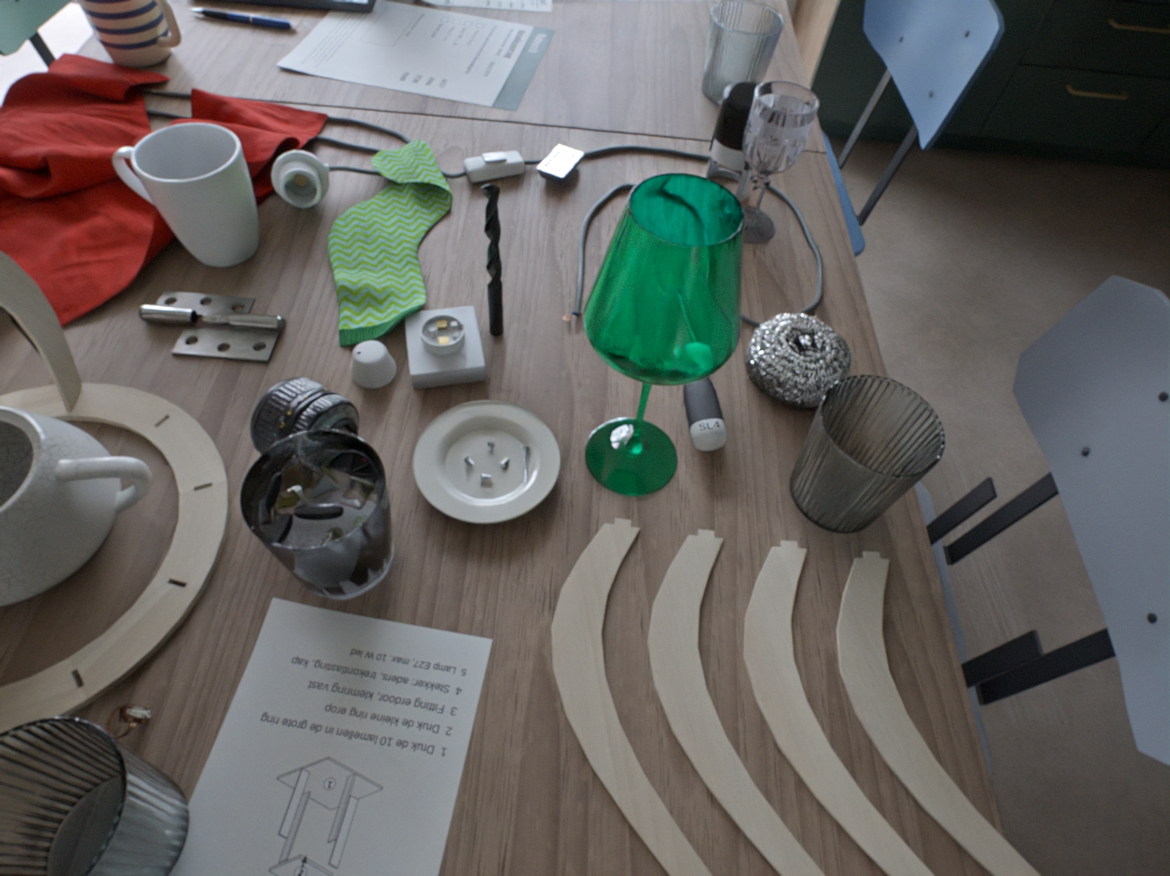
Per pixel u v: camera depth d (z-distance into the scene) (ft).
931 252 6.318
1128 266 6.426
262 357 1.910
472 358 1.895
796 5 7.306
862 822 1.365
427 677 1.469
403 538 1.648
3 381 1.816
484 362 1.971
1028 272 6.264
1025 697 4.047
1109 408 2.189
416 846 1.294
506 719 1.435
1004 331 5.797
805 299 2.218
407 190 2.343
